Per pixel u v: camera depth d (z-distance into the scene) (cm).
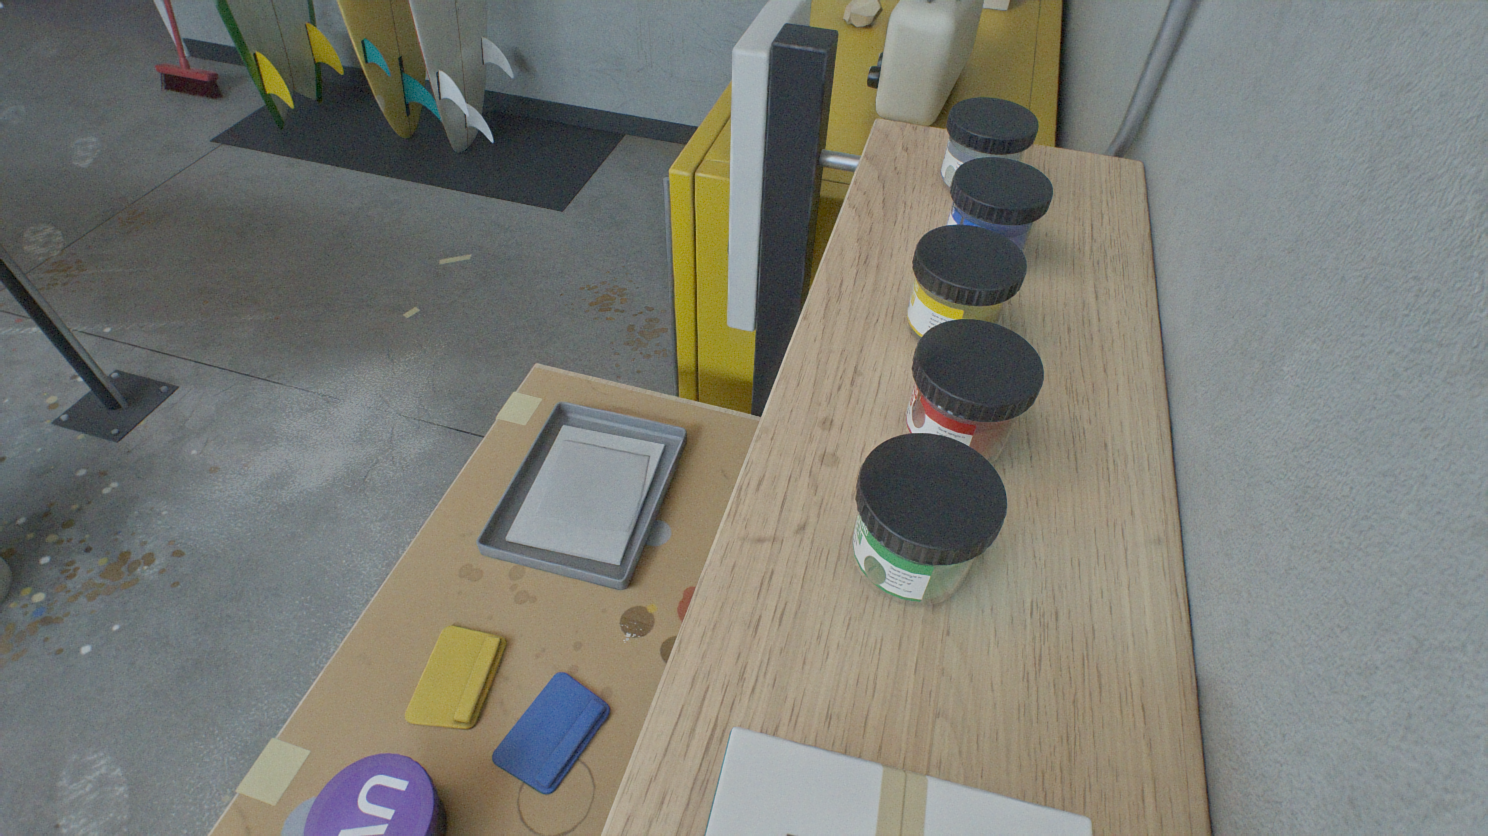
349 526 192.8
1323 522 26.8
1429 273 24.4
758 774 23.6
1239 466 33.8
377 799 62.1
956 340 38.8
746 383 121.0
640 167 309.5
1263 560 30.1
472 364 232.3
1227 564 32.8
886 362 45.3
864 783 23.5
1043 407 43.2
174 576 182.3
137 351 232.5
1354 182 30.0
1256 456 32.6
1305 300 31.6
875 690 32.1
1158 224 54.3
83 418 213.5
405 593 81.2
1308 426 29.2
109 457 205.5
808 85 67.8
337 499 198.2
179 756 155.3
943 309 43.7
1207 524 35.6
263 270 259.9
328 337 238.7
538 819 67.0
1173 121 56.7
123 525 191.4
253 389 223.2
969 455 33.8
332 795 62.2
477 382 227.3
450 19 273.1
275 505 196.5
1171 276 48.9
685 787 29.4
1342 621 24.5
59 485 199.0
